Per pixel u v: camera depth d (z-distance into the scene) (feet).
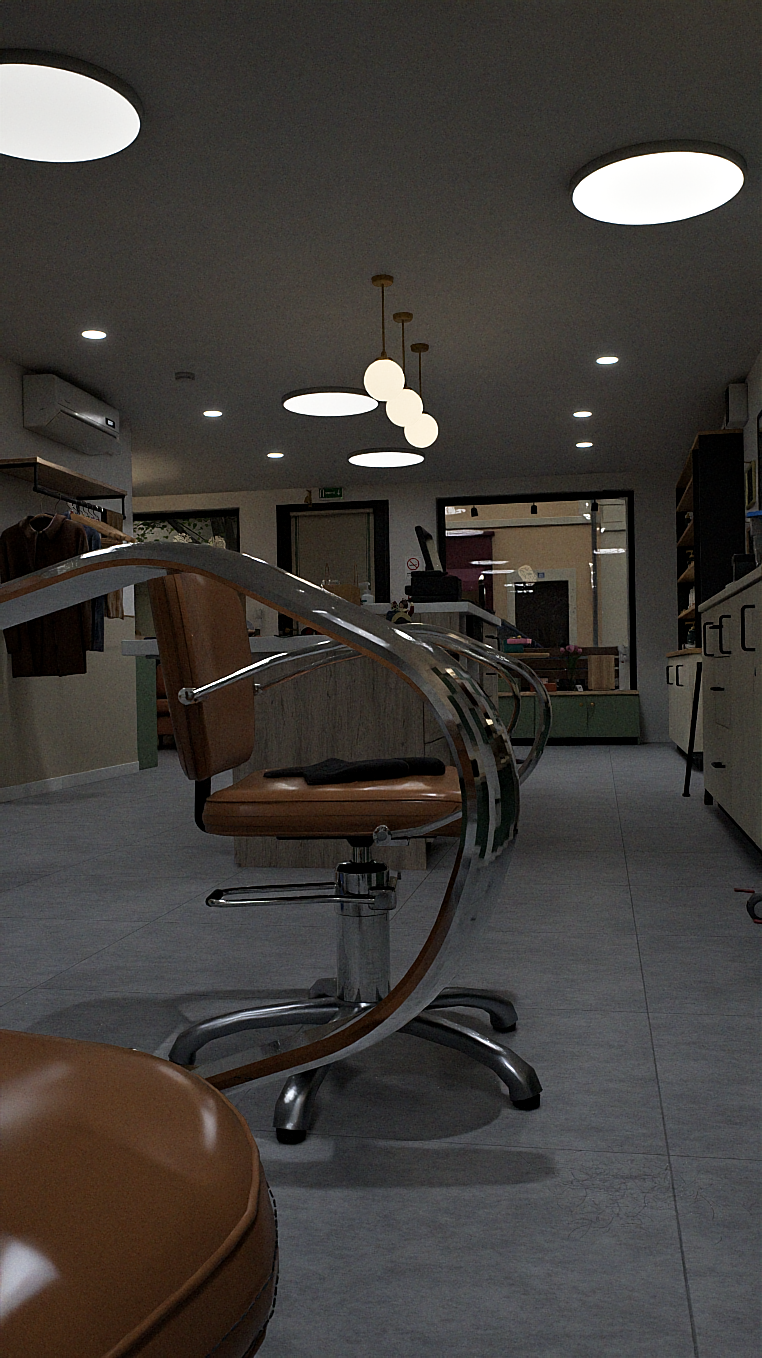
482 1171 4.463
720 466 21.631
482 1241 3.906
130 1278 1.106
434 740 11.868
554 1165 4.504
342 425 24.447
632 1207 4.131
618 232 13.867
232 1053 5.931
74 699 21.080
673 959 7.689
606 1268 3.707
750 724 11.134
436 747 11.820
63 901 10.089
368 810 4.945
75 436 20.383
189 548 1.669
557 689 31.631
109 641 22.639
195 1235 1.199
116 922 9.184
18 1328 0.997
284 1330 3.385
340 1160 4.590
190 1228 1.202
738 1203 4.140
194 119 10.841
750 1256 3.759
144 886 10.762
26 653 17.983
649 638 30.721
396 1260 3.788
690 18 9.255
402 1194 4.277
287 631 32.677
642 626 30.751
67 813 16.759
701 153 11.487
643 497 30.687
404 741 11.421
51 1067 1.461
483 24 9.314
